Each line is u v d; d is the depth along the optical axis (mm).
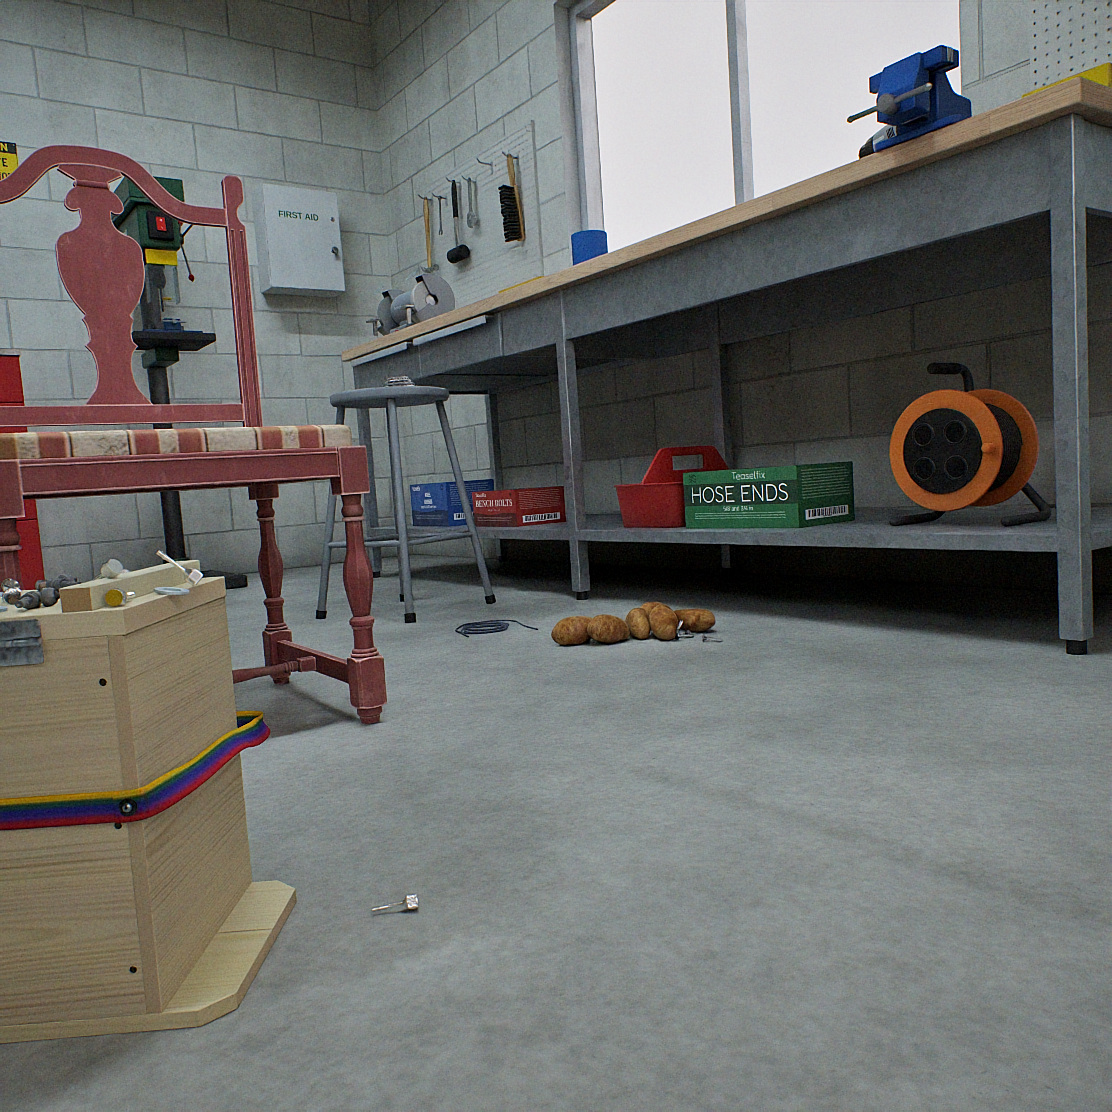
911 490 1932
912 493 1931
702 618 1994
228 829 790
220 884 762
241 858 817
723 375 2959
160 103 4163
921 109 1621
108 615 615
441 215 4317
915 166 1702
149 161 4143
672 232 2174
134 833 627
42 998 635
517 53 3748
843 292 2566
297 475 1347
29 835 626
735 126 2985
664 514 2460
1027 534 1609
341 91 4639
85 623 615
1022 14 2175
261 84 4414
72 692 618
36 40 3885
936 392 1865
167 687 682
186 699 717
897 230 1756
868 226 1804
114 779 624
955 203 1660
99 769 623
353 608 1410
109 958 634
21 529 3494
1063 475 1550
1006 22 2206
